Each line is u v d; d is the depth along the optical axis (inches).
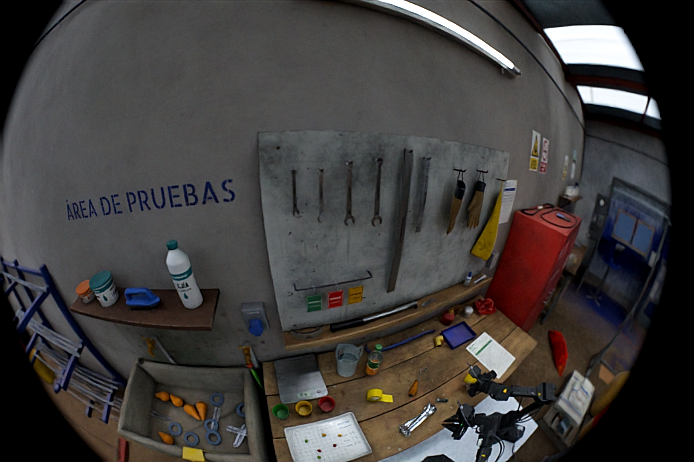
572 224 33.04
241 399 31.80
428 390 26.90
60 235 14.55
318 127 24.55
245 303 29.17
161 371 26.60
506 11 24.52
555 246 30.70
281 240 26.64
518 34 27.64
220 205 24.05
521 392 13.89
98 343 21.82
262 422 25.71
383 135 25.97
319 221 25.62
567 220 35.29
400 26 22.25
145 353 26.85
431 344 37.54
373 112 25.78
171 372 27.35
